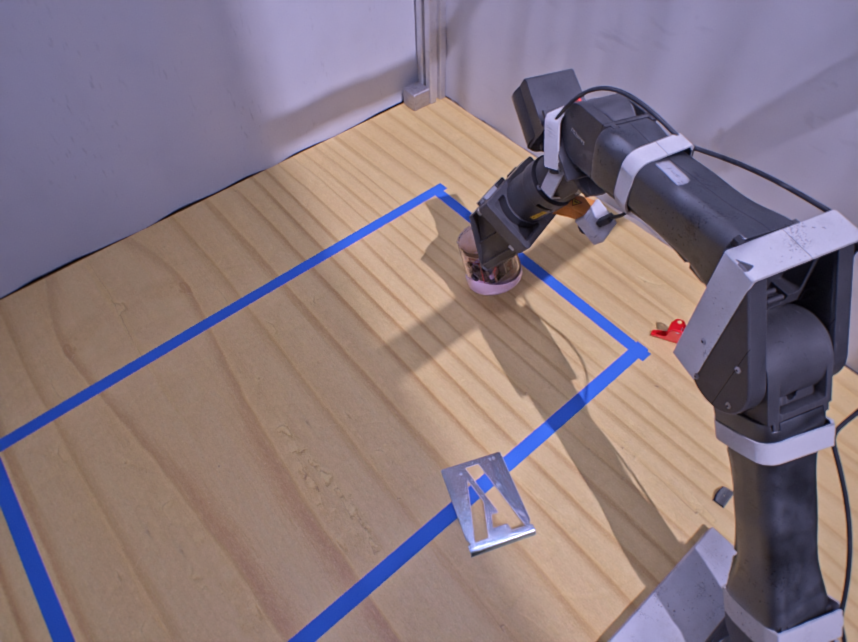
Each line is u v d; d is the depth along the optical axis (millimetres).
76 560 673
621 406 789
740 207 420
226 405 793
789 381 404
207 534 691
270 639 624
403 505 711
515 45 999
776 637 467
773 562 456
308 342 854
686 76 790
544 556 674
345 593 651
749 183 800
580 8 860
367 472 736
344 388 808
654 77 823
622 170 489
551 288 911
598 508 707
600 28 852
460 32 1089
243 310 889
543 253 955
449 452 751
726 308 393
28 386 812
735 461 458
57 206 882
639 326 867
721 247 401
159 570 666
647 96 848
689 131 830
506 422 776
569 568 666
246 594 651
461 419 779
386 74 1142
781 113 718
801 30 652
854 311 771
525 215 681
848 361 819
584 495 716
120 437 765
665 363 829
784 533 447
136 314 886
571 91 611
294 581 659
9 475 734
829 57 644
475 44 1067
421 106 1192
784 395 417
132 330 868
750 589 483
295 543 684
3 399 800
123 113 862
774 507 440
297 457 748
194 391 806
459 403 793
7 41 712
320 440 762
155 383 814
